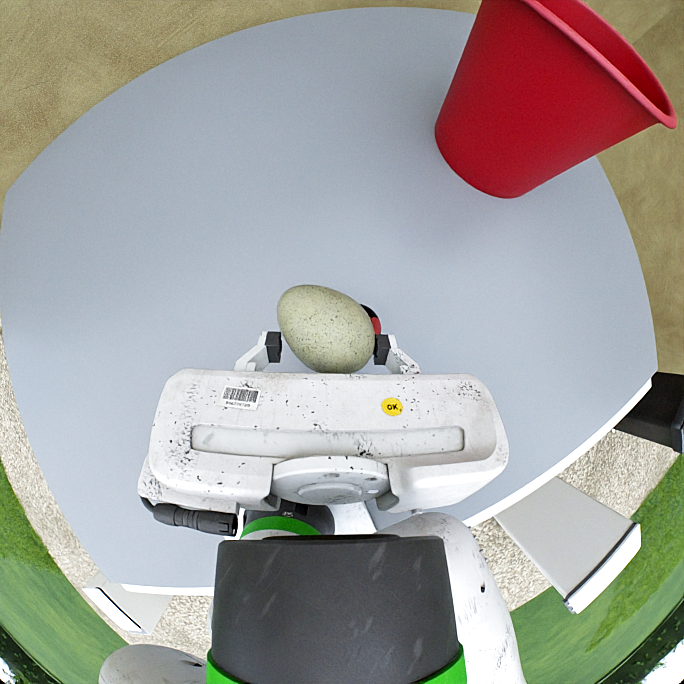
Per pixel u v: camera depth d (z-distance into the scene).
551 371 0.418
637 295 0.431
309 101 0.395
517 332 0.414
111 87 0.441
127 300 0.386
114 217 0.382
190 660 0.076
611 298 0.426
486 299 0.411
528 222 0.414
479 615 0.140
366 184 0.401
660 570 1.430
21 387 0.370
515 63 0.160
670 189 0.750
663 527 1.369
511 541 1.263
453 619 0.060
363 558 0.064
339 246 0.400
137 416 0.388
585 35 0.133
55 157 0.366
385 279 0.403
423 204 0.405
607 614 1.419
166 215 0.387
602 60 0.081
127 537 0.386
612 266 0.426
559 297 0.418
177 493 0.108
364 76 0.399
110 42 0.288
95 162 0.375
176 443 0.115
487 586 0.163
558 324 0.418
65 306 0.378
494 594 0.159
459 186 0.408
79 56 0.258
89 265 0.380
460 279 0.409
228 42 0.384
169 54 0.454
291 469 0.106
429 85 0.404
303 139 0.396
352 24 0.396
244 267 0.394
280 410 0.137
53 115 0.370
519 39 0.130
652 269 1.143
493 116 0.248
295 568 0.061
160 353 0.390
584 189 0.422
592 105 0.137
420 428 0.136
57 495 0.375
